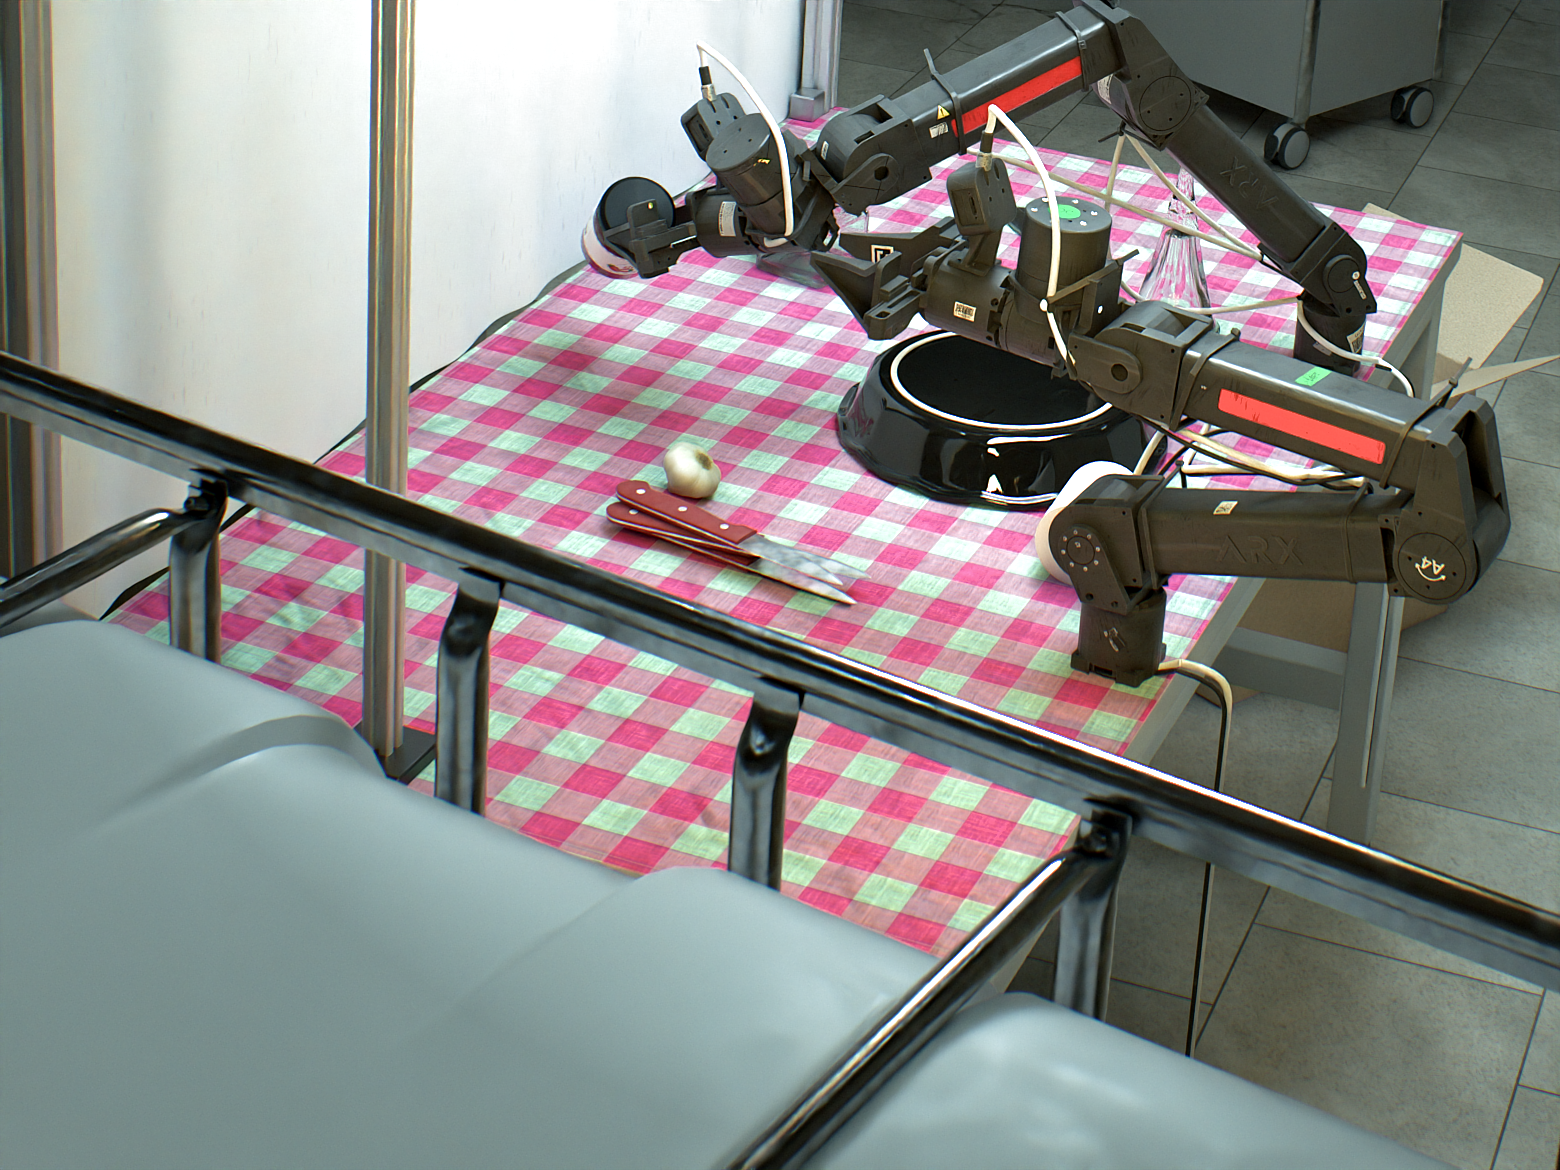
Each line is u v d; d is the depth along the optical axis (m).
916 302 2.249
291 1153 1.068
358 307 2.524
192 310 2.286
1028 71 2.562
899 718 1.316
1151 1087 1.146
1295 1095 2.966
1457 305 3.861
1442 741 3.591
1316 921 3.236
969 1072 1.139
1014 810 2.103
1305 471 2.219
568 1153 1.079
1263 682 3.310
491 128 2.694
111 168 2.167
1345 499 2.191
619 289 2.856
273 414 2.426
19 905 1.190
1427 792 3.486
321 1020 1.142
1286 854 1.239
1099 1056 1.162
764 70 3.239
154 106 2.197
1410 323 2.961
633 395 2.652
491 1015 1.147
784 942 1.210
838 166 2.520
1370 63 5.366
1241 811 1.251
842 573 2.358
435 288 2.640
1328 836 1.238
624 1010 1.156
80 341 2.159
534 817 2.049
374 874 1.243
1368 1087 2.987
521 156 2.751
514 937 1.212
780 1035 1.150
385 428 2.008
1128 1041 1.187
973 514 2.499
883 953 1.219
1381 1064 3.021
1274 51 5.262
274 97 2.345
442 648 1.414
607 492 2.483
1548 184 5.320
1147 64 2.591
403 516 1.430
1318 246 2.744
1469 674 3.740
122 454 1.514
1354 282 2.762
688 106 3.066
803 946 1.209
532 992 1.162
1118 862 1.275
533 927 1.221
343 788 1.313
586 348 2.732
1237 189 2.693
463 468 2.502
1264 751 3.539
